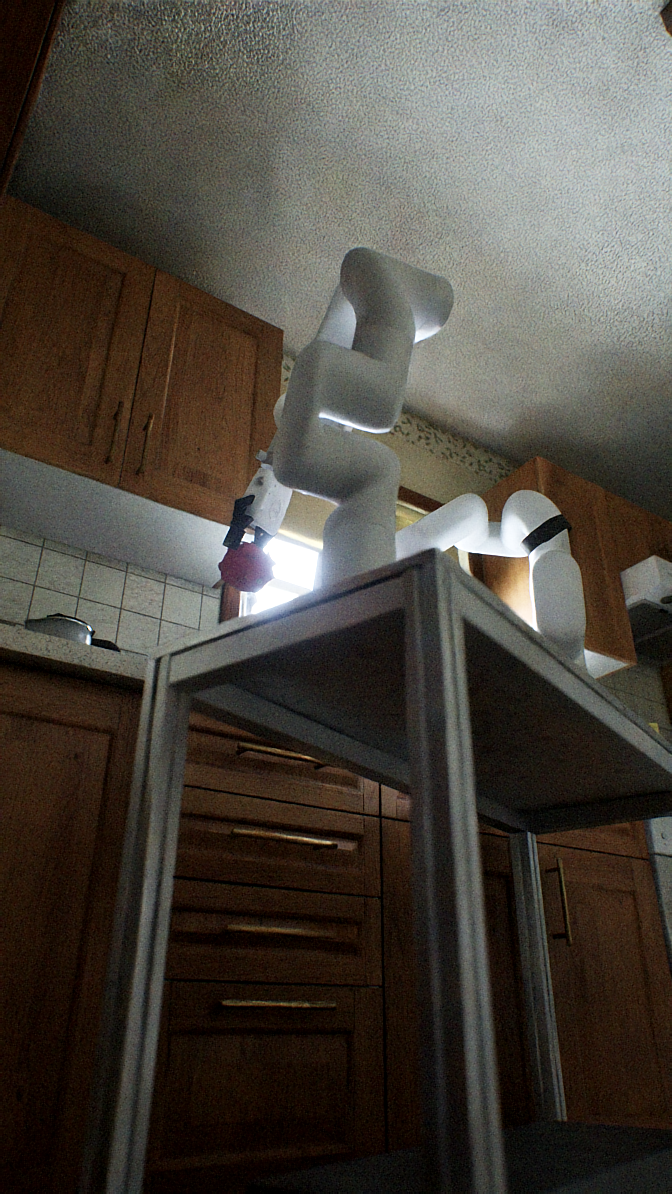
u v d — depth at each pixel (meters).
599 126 2.070
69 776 1.204
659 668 3.284
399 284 1.076
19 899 1.098
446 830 0.612
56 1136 1.013
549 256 2.421
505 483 2.927
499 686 0.995
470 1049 0.539
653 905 1.817
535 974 1.443
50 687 1.242
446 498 2.948
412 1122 1.283
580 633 1.443
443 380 2.892
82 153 2.144
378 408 1.050
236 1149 1.129
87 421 1.809
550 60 1.931
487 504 2.984
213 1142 1.115
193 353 2.077
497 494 2.949
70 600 1.943
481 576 2.853
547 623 1.452
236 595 2.215
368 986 1.359
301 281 2.510
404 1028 1.342
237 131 2.088
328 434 1.015
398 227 2.337
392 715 1.088
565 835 1.748
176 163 2.167
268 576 1.457
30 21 1.215
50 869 1.136
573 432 3.139
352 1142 1.218
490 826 1.636
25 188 2.235
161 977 0.775
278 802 1.384
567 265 2.449
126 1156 0.701
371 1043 1.298
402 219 2.313
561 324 2.656
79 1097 1.042
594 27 1.868
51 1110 1.027
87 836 1.188
